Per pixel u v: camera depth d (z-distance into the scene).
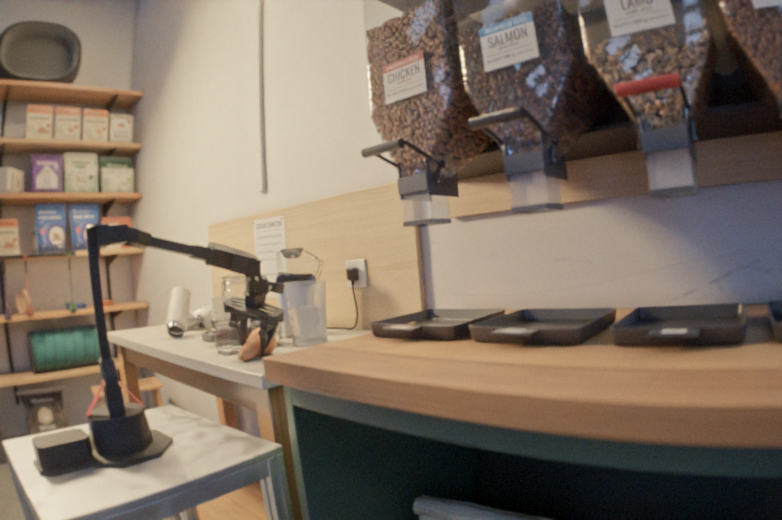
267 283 1.059
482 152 1.054
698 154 0.834
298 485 0.798
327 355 0.778
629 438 0.402
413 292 1.334
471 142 0.973
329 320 1.570
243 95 1.914
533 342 0.711
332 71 1.545
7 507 1.498
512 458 1.153
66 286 2.569
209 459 0.795
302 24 1.646
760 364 0.422
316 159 1.612
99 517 0.561
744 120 0.718
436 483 1.075
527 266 1.131
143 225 2.746
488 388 0.513
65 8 2.510
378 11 1.400
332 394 0.672
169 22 2.496
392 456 0.966
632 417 0.400
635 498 0.935
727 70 0.772
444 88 0.866
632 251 0.961
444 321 1.038
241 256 0.997
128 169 2.708
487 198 1.169
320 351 0.818
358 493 0.884
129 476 0.696
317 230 1.588
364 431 0.911
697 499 0.836
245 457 0.808
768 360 0.428
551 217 1.084
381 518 0.926
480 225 1.211
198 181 2.202
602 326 0.744
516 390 0.493
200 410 2.345
